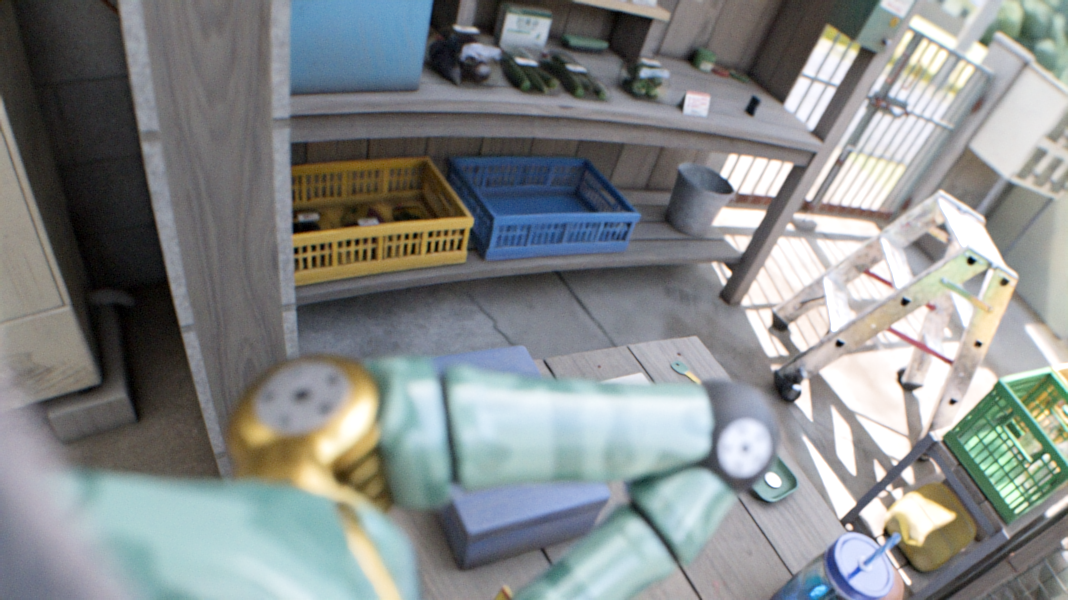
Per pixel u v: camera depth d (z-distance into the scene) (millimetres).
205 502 199
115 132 1051
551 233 1673
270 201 462
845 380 2356
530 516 570
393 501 326
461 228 1522
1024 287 4137
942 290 1709
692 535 366
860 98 1600
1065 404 1960
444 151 1620
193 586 180
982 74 2467
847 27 1358
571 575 367
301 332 1545
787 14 1646
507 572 616
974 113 2693
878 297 2887
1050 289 3716
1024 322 3686
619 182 2079
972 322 1782
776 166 3366
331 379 276
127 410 1203
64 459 1143
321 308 1609
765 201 2701
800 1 1591
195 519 190
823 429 2137
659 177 2147
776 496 797
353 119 1014
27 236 783
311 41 835
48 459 1127
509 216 1533
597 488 612
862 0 1290
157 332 1378
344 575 213
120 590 90
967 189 3501
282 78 377
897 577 708
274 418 261
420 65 991
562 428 317
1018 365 3227
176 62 321
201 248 458
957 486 1570
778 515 790
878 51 1424
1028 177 2855
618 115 1302
